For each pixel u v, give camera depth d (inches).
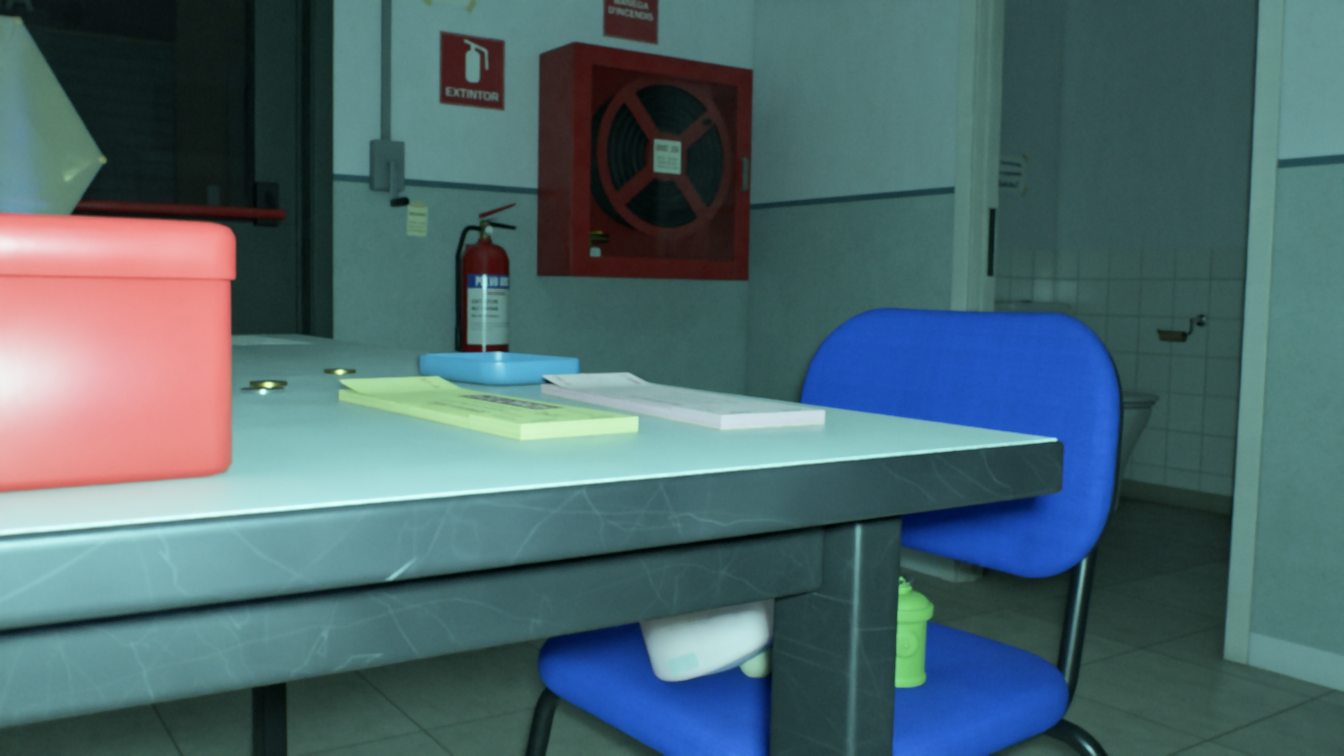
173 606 11.83
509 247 135.82
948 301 126.33
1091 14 185.84
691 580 19.01
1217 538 151.90
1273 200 95.22
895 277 133.01
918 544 49.55
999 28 123.39
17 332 12.79
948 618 111.92
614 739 80.02
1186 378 173.74
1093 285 187.12
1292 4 93.71
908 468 17.79
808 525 16.75
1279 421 95.75
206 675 14.70
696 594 19.09
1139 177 179.52
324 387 27.65
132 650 14.17
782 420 21.02
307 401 24.17
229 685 14.88
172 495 13.04
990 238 124.92
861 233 137.52
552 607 17.55
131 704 14.22
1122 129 181.78
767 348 153.13
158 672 14.36
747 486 16.00
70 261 13.02
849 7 138.12
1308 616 94.04
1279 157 95.11
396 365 36.12
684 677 39.60
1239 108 165.43
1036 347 45.64
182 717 82.11
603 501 14.68
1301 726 83.95
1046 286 192.30
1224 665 98.22
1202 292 171.15
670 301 149.40
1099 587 124.89
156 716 82.15
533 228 137.42
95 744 76.75
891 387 51.49
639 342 147.15
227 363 14.32
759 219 153.80
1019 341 46.48
